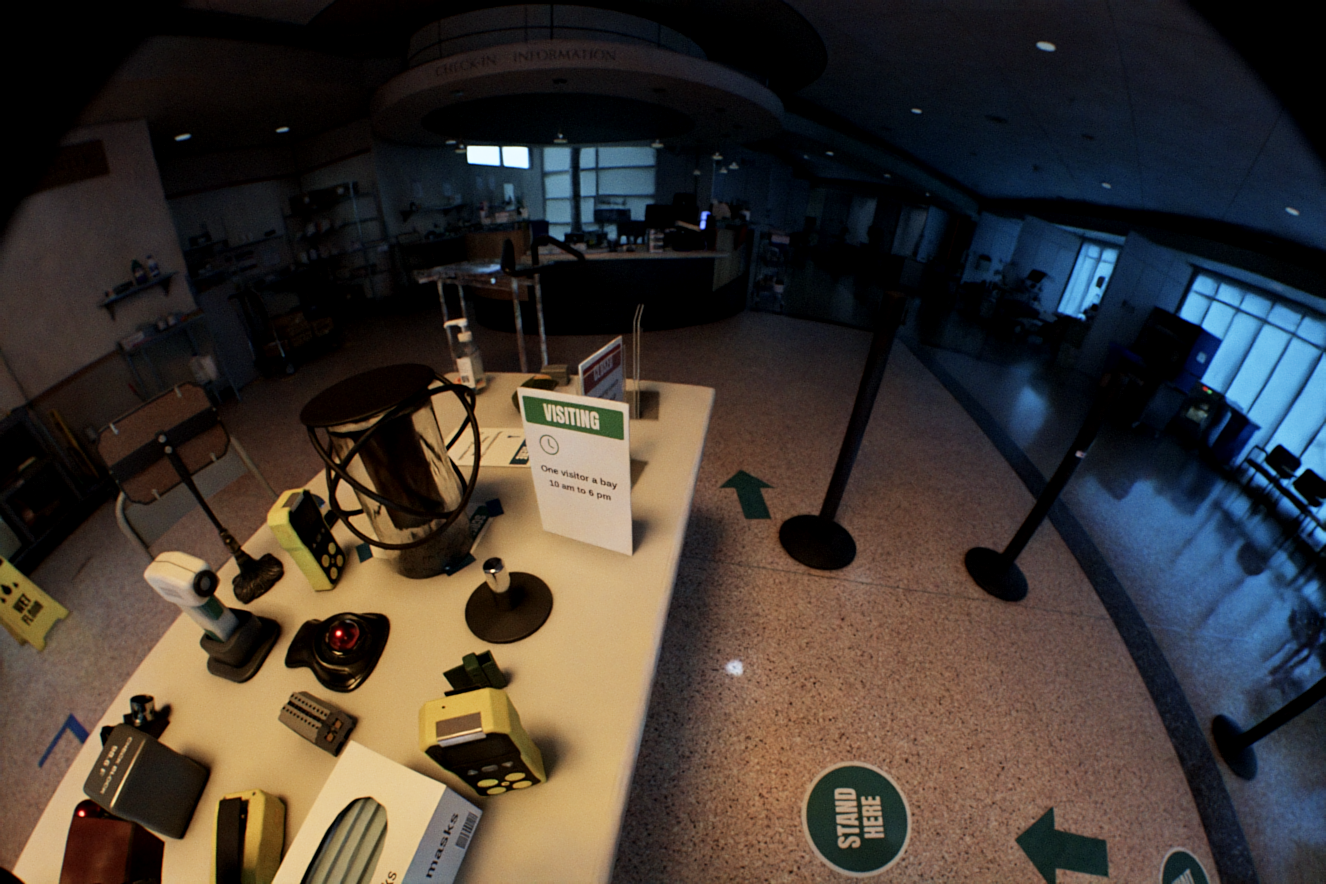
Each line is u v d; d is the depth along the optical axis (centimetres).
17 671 73.5
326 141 328.1
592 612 49.6
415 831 23.8
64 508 133.4
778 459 218.8
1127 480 264.7
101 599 114.4
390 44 206.4
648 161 677.7
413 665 42.2
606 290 338.1
